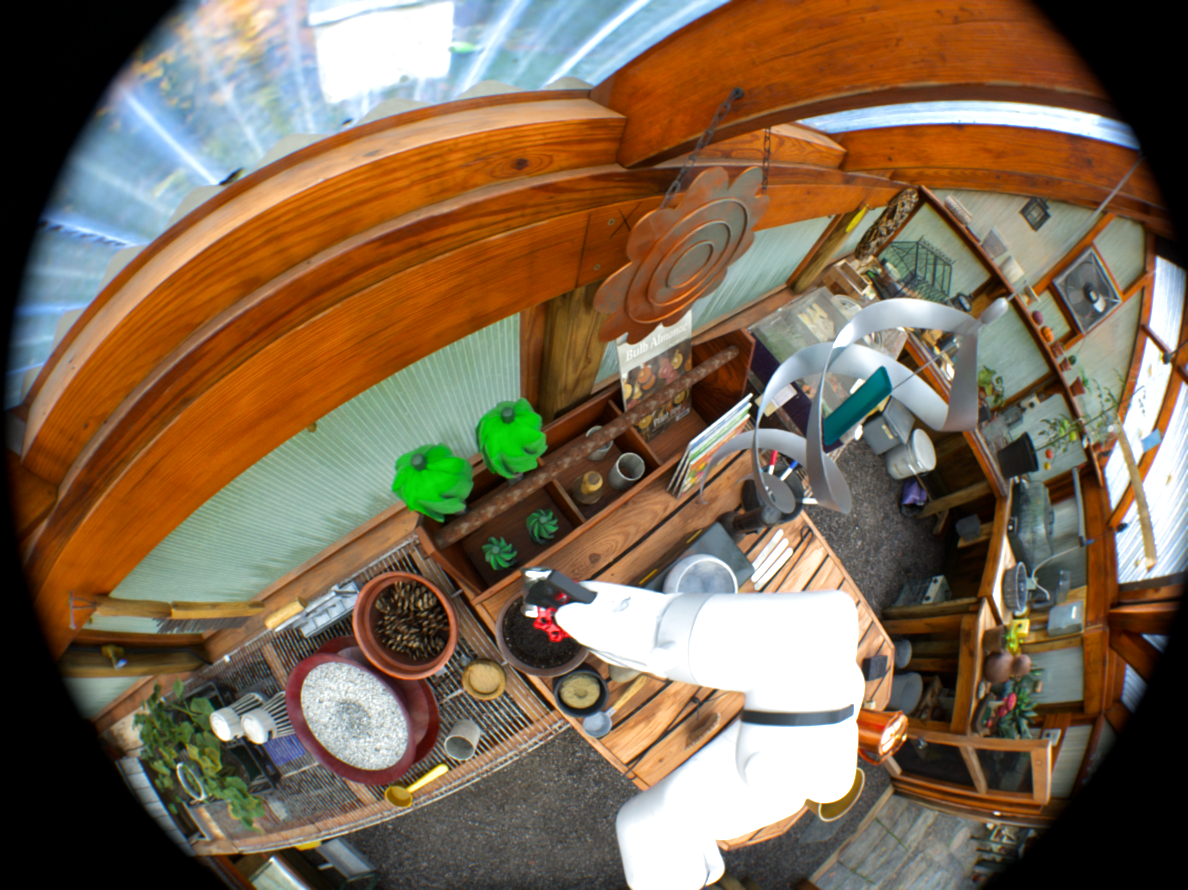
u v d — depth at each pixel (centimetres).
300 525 45.3
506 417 36.7
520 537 67.0
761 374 82.3
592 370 60.1
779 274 111.8
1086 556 58.2
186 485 16.0
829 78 10.3
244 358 15.5
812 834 85.6
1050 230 66.2
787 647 16.2
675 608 23.9
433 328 28.1
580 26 12.6
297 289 15.7
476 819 80.6
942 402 19.4
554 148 21.3
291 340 18.0
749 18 10.4
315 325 18.8
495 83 18.2
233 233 10.4
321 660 38.8
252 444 20.7
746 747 15.1
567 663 53.0
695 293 39.1
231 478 20.5
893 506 191.1
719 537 62.2
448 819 77.2
